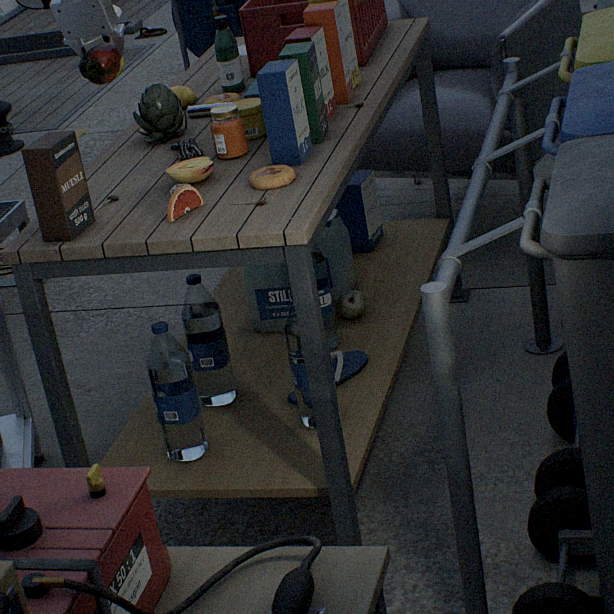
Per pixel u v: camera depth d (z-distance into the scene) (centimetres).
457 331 401.1
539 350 380.4
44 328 281.7
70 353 432.0
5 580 159.3
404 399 370.3
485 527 310.7
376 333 348.0
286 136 288.9
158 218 276.5
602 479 242.0
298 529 322.9
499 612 282.2
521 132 357.5
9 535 188.2
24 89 752.5
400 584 297.0
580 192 231.0
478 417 355.2
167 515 337.8
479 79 448.8
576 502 285.3
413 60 371.5
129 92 706.0
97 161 318.1
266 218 266.3
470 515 251.4
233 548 214.7
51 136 272.8
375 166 443.0
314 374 271.5
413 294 365.0
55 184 268.7
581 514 286.2
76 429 293.0
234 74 347.2
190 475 300.7
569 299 227.7
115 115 671.0
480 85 443.8
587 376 233.1
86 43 301.9
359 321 355.8
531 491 320.4
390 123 437.5
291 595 192.0
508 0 459.3
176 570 211.8
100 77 280.4
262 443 308.1
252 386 333.4
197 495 295.7
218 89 356.3
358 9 350.8
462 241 258.3
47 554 187.4
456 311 413.0
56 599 177.4
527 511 313.4
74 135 273.5
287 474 294.5
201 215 273.8
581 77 292.9
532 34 420.0
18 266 276.7
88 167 315.1
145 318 446.5
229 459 304.1
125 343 431.9
